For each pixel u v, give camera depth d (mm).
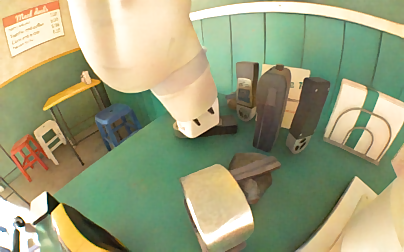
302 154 207
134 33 57
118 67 69
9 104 848
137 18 52
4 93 763
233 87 664
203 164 227
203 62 137
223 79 676
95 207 167
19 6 559
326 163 177
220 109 376
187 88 137
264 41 465
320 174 165
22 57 861
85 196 182
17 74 866
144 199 181
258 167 161
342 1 205
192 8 570
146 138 306
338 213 95
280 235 115
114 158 259
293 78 237
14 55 755
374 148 134
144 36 60
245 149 242
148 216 158
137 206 171
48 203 126
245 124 305
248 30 479
